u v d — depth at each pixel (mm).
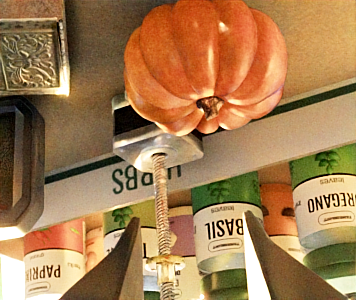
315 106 482
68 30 406
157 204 448
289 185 608
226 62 363
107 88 462
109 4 390
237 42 362
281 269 237
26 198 424
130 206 543
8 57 389
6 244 593
